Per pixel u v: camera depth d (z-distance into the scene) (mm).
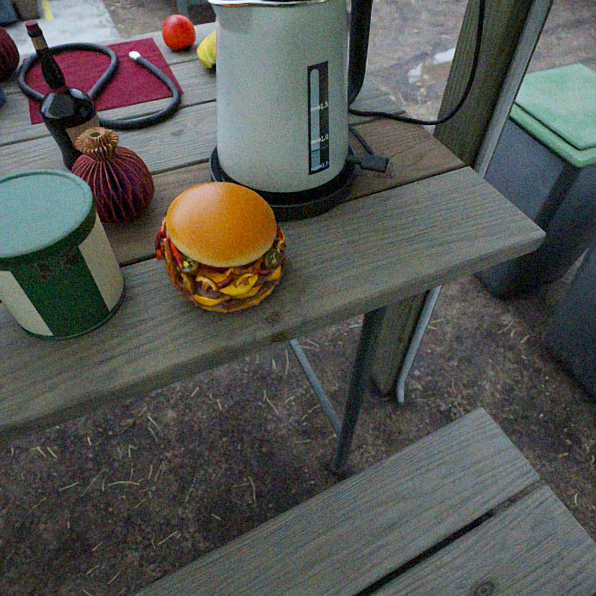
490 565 573
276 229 428
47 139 637
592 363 1151
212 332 432
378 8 2910
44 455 1105
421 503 620
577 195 1083
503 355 1288
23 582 940
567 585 560
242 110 459
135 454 1109
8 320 440
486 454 662
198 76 755
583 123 1055
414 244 507
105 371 405
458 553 582
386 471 647
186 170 592
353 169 557
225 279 409
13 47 728
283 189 510
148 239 511
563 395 1209
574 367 1214
